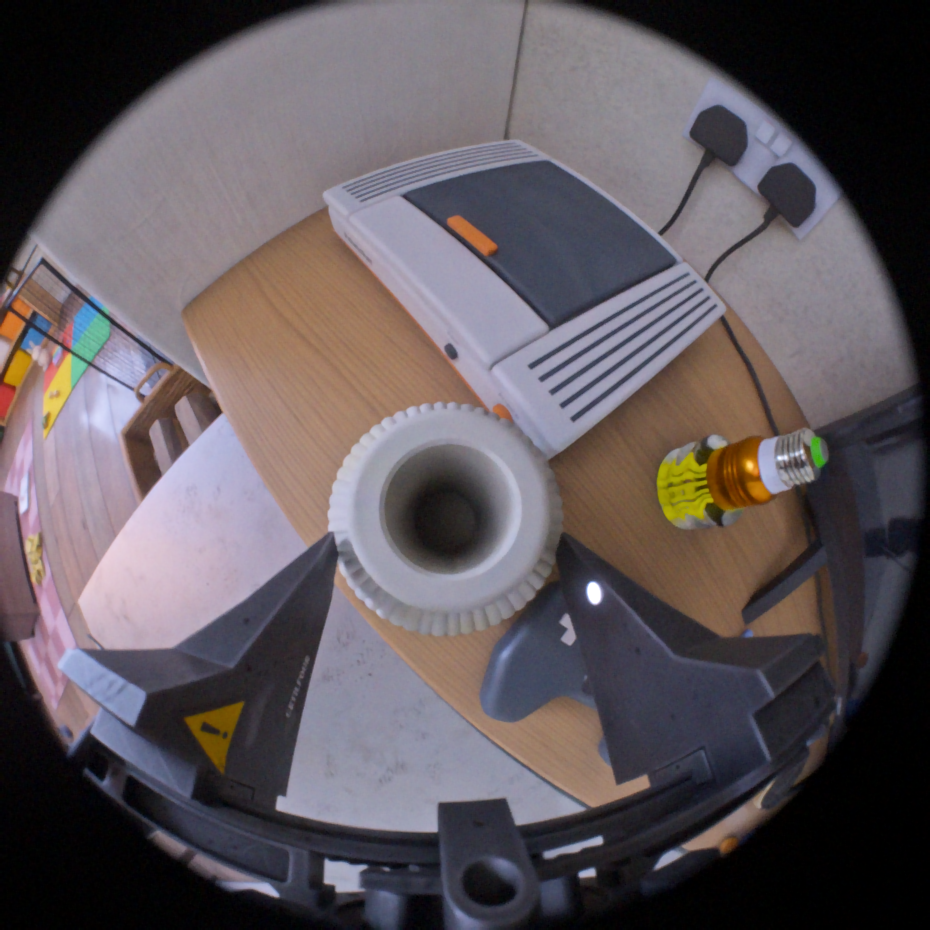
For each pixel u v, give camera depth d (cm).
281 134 14.4
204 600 22.5
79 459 80.0
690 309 16.5
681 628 5.4
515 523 7.0
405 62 12.6
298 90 11.2
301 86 10.9
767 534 18.6
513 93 20.8
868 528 8.2
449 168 18.9
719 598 17.5
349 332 21.0
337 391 20.0
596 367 15.1
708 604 17.4
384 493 7.0
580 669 14.4
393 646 16.9
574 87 15.8
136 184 8.9
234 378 20.1
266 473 18.8
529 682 14.2
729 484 13.2
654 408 20.4
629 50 7.7
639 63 8.6
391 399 20.0
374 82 13.8
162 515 23.9
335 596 23.3
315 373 20.3
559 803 18.7
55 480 77.0
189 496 24.5
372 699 21.5
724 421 20.5
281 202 20.8
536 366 14.9
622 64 9.8
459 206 17.4
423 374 20.4
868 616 7.4
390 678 22.0
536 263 16.3
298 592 7.0
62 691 49.9
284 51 6.8
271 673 5.5
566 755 15.2
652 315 16.1
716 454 14.7
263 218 21.0
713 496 14.6
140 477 53.5
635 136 17.2
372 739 20.6
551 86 17.2
